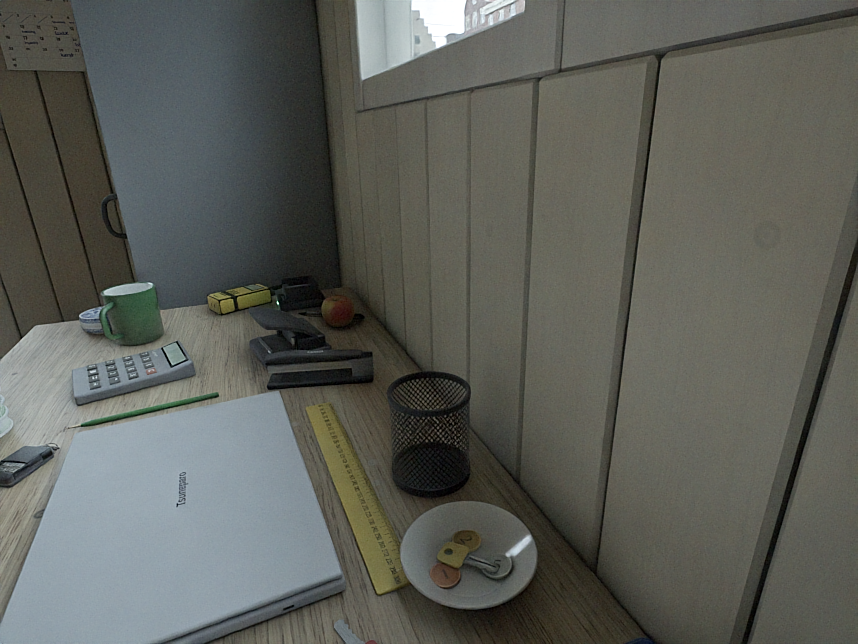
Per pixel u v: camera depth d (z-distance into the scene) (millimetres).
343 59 919
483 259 507
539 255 409
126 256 1623
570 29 340
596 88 319
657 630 343
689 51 255
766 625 262
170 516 437
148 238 1087
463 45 487
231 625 350
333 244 1241
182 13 981
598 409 367
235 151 1094
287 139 1125
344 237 1164
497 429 538
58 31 1378
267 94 1081
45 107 1427
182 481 481
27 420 635
